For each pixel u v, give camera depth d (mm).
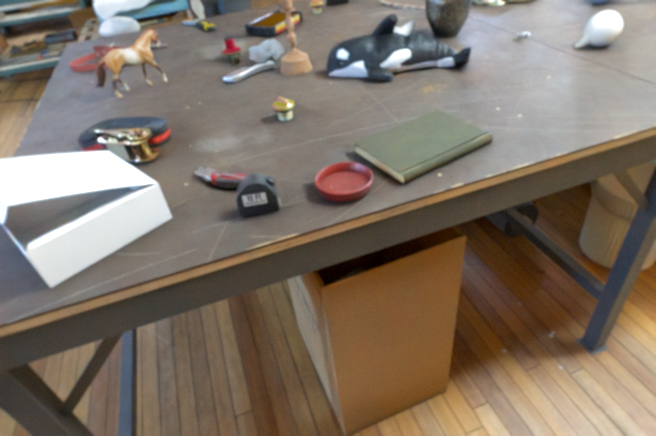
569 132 901
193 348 1645
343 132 995
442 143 870
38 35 5979
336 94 1169
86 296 662
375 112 1061
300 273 789
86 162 783
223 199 831
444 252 1002
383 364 1173
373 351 1120
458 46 1377
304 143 973
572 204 2085
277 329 1677
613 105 974
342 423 1285
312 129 1022
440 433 1312
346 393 1185
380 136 915
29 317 642
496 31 1458
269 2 6209
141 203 743
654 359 1431
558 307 1628
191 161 959
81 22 4762
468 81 1154
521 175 835
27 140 1134
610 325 1396
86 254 705
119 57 1254
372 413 1305
